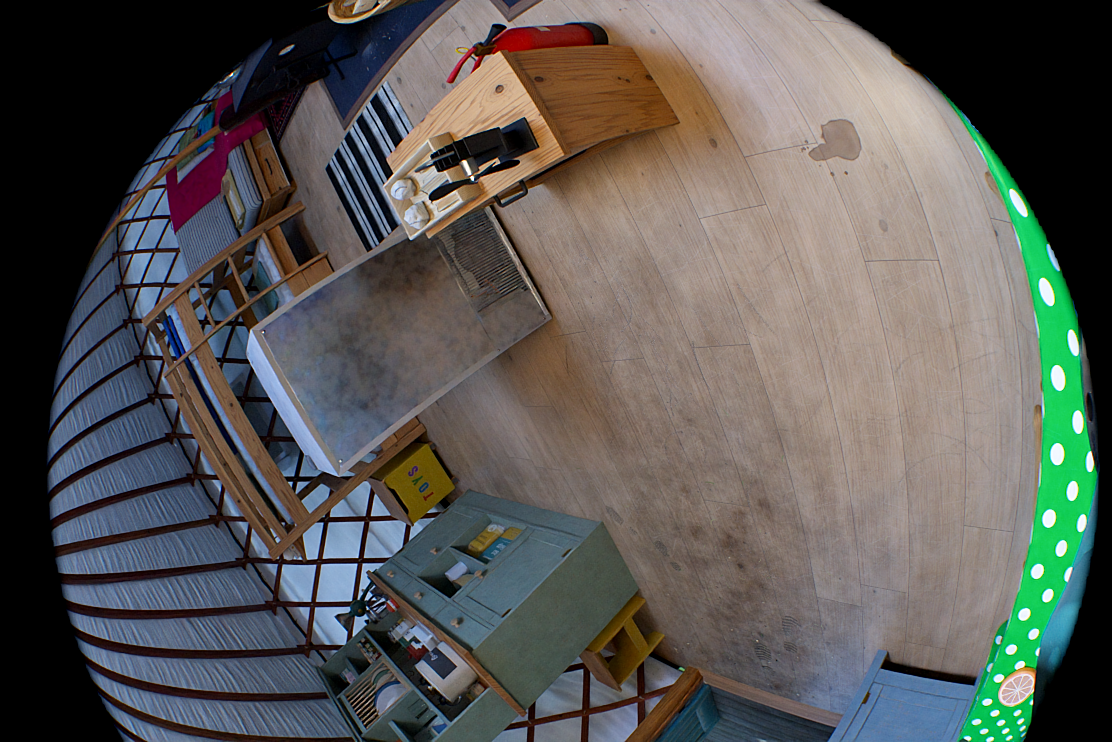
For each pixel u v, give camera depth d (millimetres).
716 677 2641
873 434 1122
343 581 3420
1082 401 134
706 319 1289
